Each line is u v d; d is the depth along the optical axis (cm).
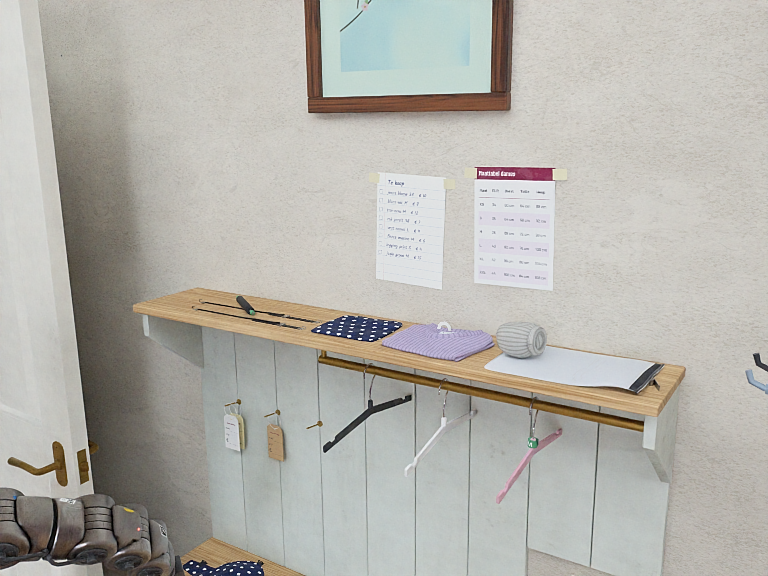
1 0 143.8
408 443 147.5
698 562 121.6
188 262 174.4
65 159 192.2
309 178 149.6
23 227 155.7
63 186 195.0
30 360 167.0
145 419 196.1
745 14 102.1
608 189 117.3
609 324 121.7
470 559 145.0
